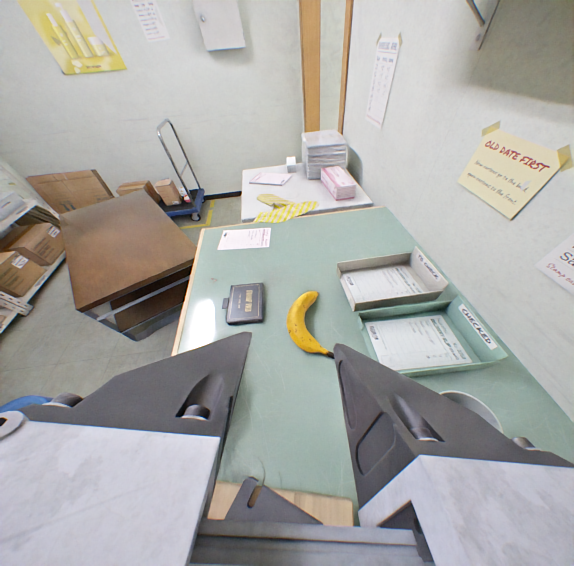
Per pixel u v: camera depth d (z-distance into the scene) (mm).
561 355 331
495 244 402
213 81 1728
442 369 350
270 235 688
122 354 1293
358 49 767
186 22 1478
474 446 55
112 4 1388
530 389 352
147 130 1936
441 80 453
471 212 439
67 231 1473
